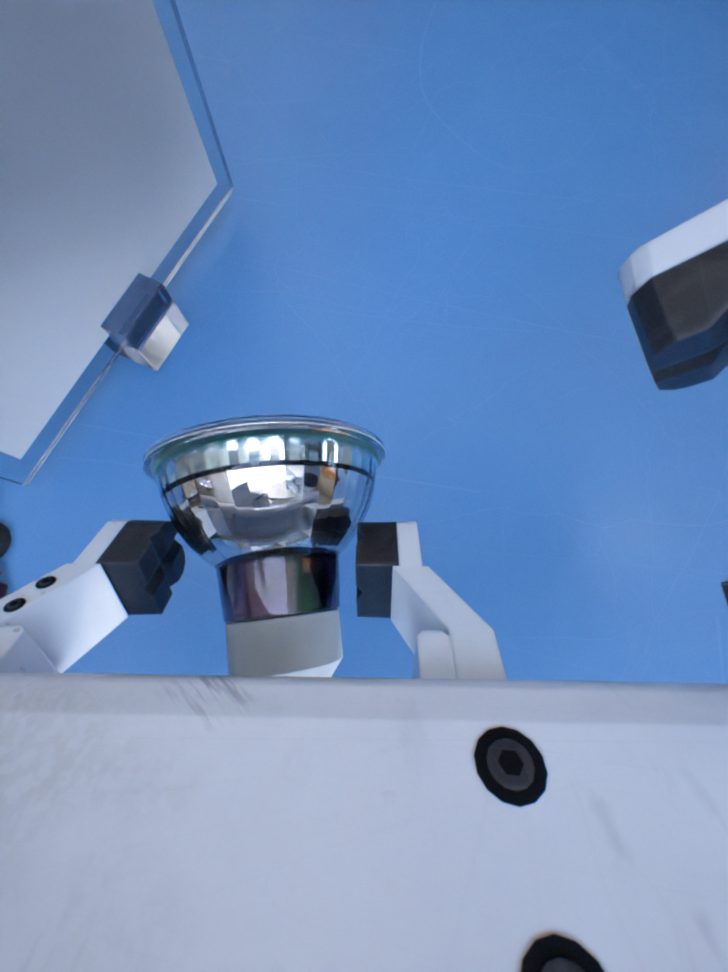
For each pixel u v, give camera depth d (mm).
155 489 182
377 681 59
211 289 206
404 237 214
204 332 201
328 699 56
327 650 95
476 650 70
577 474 185
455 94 237
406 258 211
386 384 195
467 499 182
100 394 193
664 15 253
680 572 175
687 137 231
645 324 53
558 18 252
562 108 235
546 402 193
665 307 50
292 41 246
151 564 95
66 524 179
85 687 58
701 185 223
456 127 231
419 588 82
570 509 181
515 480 184
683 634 170
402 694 57
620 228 216
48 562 175
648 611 172
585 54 245
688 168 226
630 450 188
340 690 57
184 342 199
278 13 252
